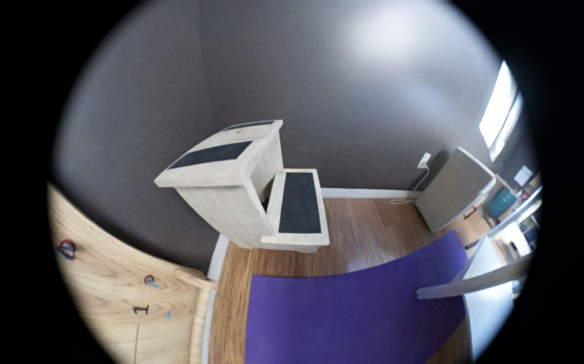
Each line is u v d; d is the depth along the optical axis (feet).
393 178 1.694
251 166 0.383
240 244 1.254
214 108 0.941
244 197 0.495
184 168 0.369
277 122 0.924
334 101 0.937
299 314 0.792
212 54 0.430
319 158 1.534
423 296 0.480
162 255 0.428
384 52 0.360
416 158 1.270
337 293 0.946
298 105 1.007
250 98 0.923
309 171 1.538
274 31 0.361
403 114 0.836
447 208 0.904
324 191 2.007
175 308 0.280
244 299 0.901
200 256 0.872
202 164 0.373
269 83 0.811
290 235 0.881
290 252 1.399
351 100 0.895
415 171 1.483
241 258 1.297
